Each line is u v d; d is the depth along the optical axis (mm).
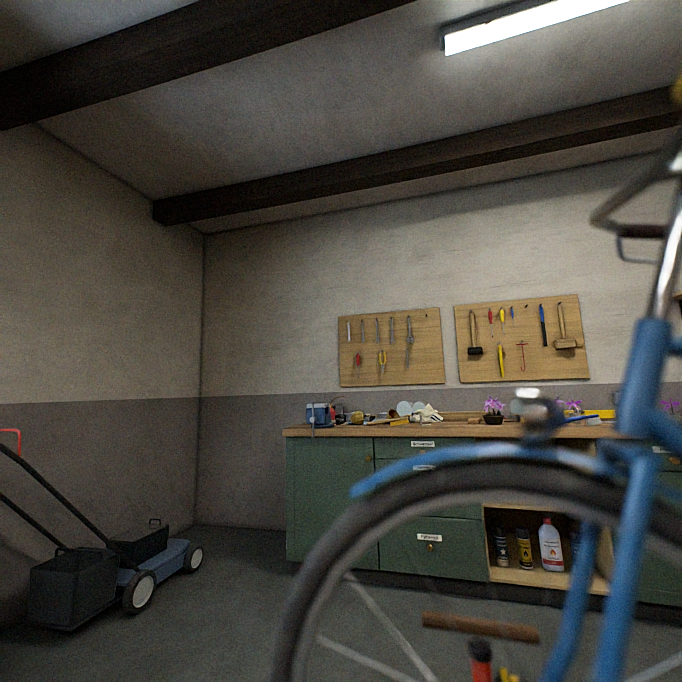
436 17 1580
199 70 1615
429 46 1707
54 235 2159
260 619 1770
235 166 2528
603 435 1777
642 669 1416
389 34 1643
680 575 1645
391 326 2831
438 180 2776
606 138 2155
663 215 2479
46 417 2038
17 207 1986
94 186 2440
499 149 2207
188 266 3287
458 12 1564
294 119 2117
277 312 3200
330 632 1656
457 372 2696
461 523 1915
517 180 2783
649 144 2473
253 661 1500
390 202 3051
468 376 2652
